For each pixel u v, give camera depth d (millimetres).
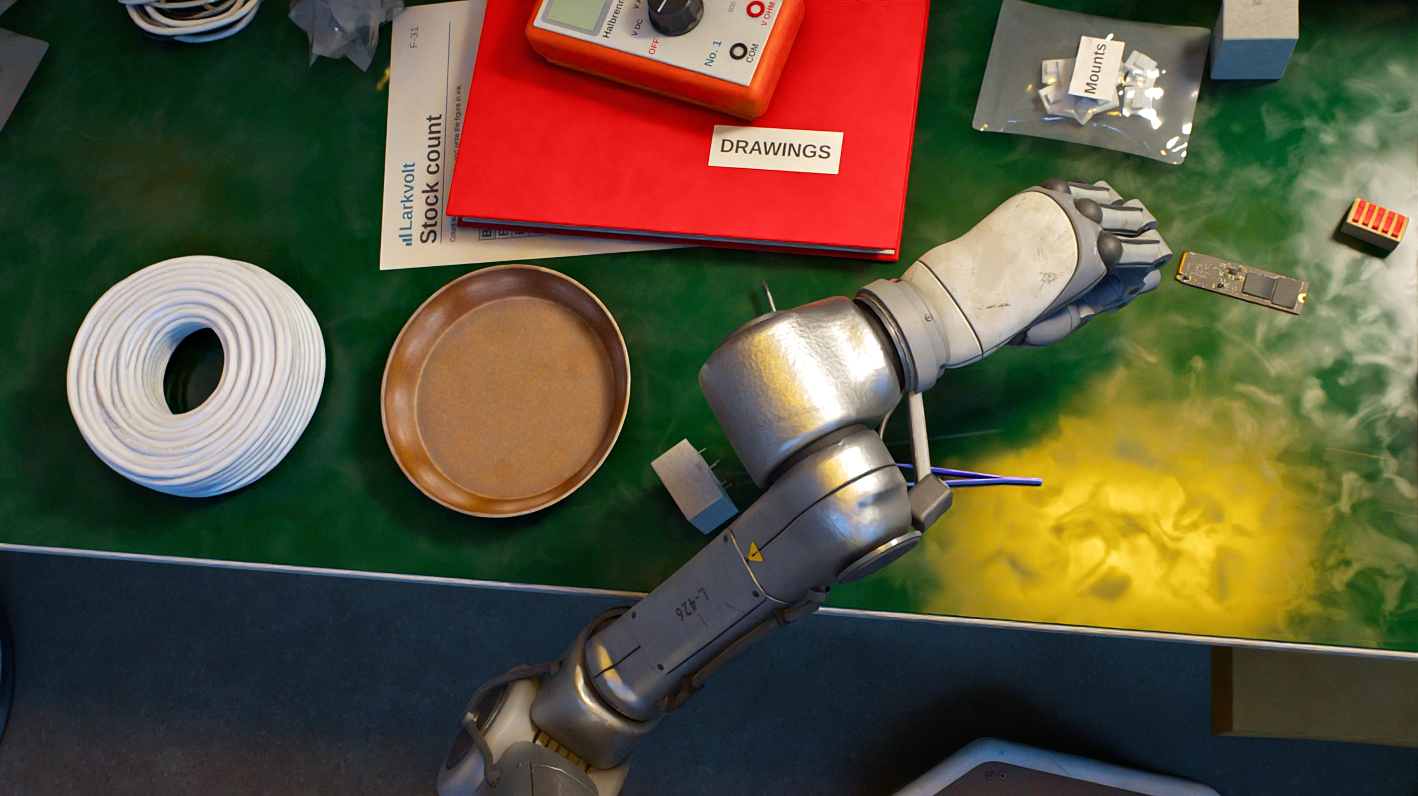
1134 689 1645
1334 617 875
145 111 1122
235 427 979
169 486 987
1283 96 959
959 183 986
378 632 1828
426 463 997
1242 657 1180
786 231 972
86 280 1095
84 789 1849
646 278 1011
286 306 1012
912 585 926
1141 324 939
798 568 758
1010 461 933
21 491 1061
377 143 1077
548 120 1025
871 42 994
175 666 1867
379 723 1798
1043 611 907
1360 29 960
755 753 1705
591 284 1018
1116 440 924
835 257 989
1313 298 923
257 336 993
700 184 992
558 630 1785
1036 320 776
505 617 1802
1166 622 892
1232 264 936
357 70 1096
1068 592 907
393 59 1092
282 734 1818
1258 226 941
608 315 980
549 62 1033
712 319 995
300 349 1005
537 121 1027
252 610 1866
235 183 1092
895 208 961
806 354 749
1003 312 770
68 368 1010
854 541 731
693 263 1007
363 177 1072
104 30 1148
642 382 993
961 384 952
